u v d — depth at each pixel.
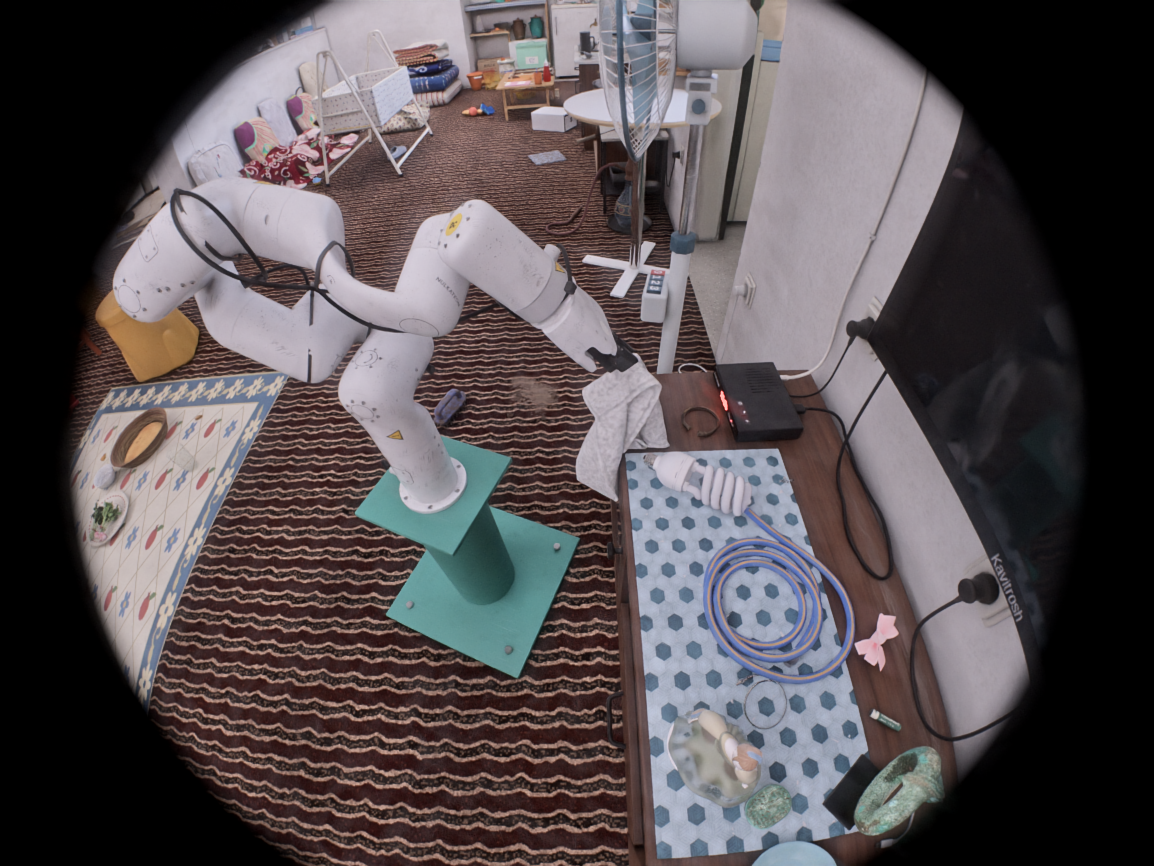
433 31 4.537
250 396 1.703
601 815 0.855
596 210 2.569
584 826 0.843
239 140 3.277
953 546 0.550
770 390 0.832
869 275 0.720
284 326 0.541
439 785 0.897
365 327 0.637
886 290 0.678
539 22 4.863
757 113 1.929
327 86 4.377
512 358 1.763
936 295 0.441
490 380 1.689
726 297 1.965
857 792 0.449
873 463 0.741
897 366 0.519
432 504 0.791
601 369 1.701
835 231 0.814
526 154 3.269
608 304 1.964
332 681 1.038
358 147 3.530
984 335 0.379
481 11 4.828
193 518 1.347
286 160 3.162
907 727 0.502
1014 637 0.430
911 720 0.506
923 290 0.461
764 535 0.684
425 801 0.876
